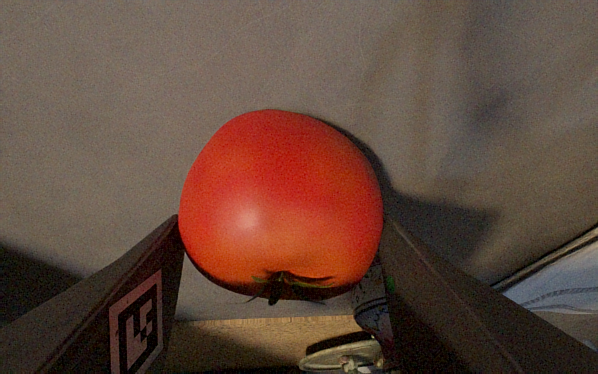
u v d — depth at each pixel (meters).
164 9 0.077
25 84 0.090
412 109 0.109
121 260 0.073
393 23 0.085
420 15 0.084
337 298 0.264
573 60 0.099
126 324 0.066
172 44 0.084
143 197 0.135
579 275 0.229
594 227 0.198
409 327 0.082
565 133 0.126
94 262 0.177
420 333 0.076
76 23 0.078
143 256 0.076
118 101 0.097
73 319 0.055
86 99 0.095
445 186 0.148
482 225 0.183
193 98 0.098
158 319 0.082
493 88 0.105
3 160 0.112
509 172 0.144
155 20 0.079
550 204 0.170
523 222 0.184
